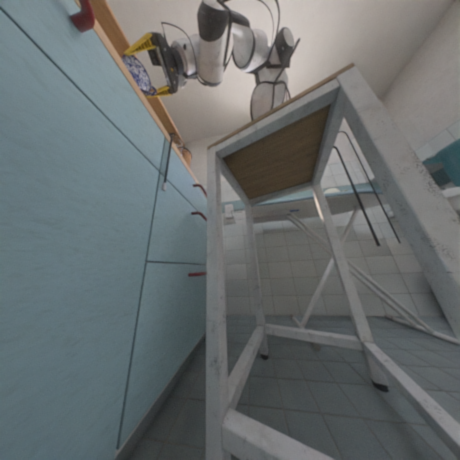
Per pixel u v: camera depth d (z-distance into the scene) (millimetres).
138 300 250
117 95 251
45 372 134
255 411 338
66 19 183
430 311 839
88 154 193
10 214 124
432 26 997
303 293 995
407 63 1176
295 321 812
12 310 120
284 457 172
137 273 254
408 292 887
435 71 1019
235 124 1605
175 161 447
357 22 964
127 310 227
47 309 140
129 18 902
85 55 203
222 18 391
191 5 869
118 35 632
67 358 151
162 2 854
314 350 563
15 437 115
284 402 356
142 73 403
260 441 189
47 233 146
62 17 179
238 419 218
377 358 339
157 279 305
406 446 260
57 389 141
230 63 1124
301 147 438
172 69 460
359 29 993
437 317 807
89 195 189
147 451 273
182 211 459
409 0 892
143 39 378
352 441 272
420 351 522
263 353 527
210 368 242
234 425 210
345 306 925
